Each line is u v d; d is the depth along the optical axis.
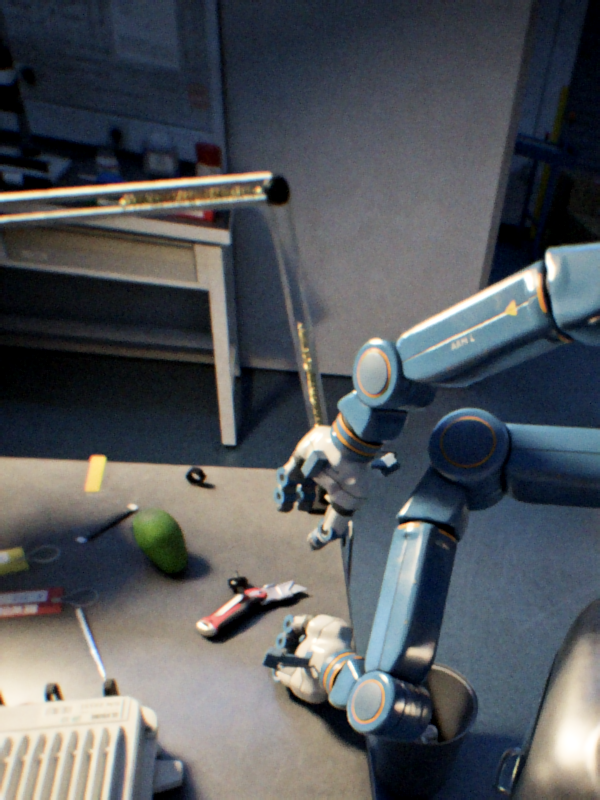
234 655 0.865
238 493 1.119
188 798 0.711
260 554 1.018
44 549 0.934
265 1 2.317
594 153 6.203
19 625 0.830
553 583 2.478
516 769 0.795
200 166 2.315
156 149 2.344
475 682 2.037
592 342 0.560
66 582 0.897
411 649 0.687
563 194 5.809
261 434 2.819
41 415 2.594
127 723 0.669
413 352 0.626
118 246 2.116
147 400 2.831
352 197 2.806
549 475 0.719
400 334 3.276
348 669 0.712
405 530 0.724
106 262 2.126
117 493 1.054
